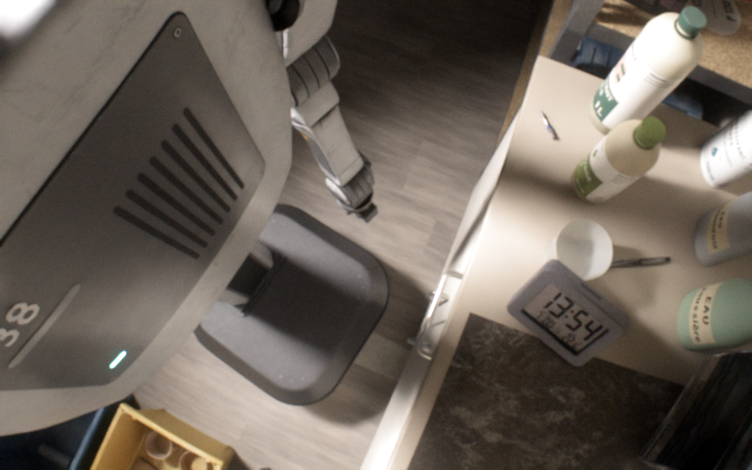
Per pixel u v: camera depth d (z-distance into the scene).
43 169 0.134
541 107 0.762
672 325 0.609
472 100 1.673
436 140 1.605
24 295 0.146
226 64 0.221
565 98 0.770
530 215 0.685
